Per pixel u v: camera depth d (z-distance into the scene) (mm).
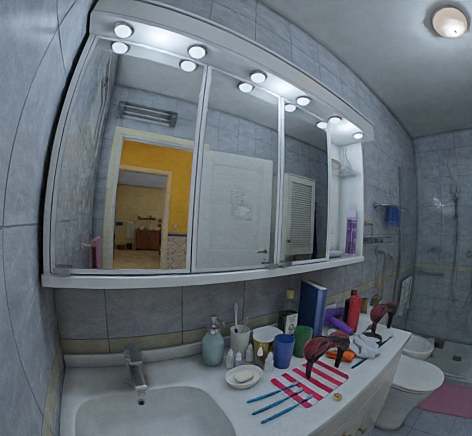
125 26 391
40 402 204
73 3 227
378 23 871
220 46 519
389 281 1675
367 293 1410
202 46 499
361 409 549
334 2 818
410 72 1201
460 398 722
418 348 1297
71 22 265
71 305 500
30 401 170
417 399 707
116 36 427
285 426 369
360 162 1066
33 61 193
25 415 131
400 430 741
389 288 1686
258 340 655
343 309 1050
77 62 419
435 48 857
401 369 926
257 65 588
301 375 575
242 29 838
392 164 1730
